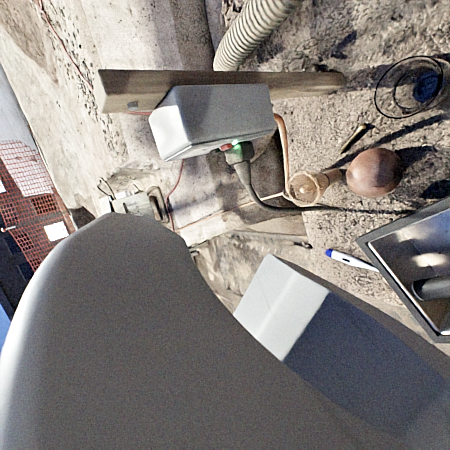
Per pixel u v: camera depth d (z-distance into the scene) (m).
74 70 1.284
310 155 0.457
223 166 1.247
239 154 0.256
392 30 0.285
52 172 3.142
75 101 1.498
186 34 1.038
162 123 0.220
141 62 0.983
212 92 0.204
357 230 0.434
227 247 2.543
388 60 0.315
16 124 4.771
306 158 0.467
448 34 0.266
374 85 0.337
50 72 1.773
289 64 0.362
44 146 3.056
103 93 0.175
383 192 0.328
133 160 1.009
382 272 0.324
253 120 0.233
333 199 0.450
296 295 0.075
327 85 0.337
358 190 0.341
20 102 2.979
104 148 1.207
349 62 0.340
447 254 0.336
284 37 0.325
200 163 1.184
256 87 0.233
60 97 1.754
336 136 0.405
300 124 0.452
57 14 1.084
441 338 0.293
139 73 0.184
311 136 0.442
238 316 0.106
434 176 0.319
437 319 0.306
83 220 4.539
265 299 0.089
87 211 4.535
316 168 0.457
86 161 2.101
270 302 0.085
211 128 0.205
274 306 0.081
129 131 0.977
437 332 0.301
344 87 0.368
